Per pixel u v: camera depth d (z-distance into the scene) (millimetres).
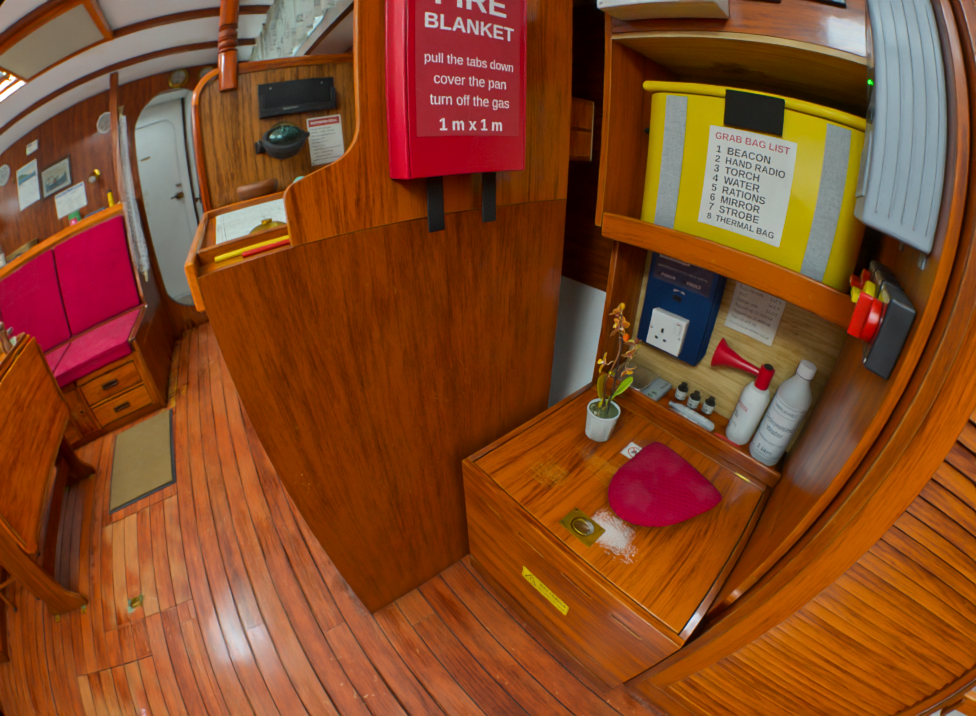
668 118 510
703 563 501
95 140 1141
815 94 417
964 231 96
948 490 128
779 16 256
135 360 1274
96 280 1301
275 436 463
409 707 606
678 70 596
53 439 710
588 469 697
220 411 1481
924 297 151
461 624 810
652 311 823
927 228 138
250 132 886
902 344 179
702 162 502
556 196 626
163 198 2341
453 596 879
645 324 852
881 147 149
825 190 359
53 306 1104
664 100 500
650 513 568
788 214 424
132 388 1425
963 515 109
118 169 1215
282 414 459
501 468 703
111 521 852
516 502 636
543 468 702
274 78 841
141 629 570
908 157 130
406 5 279
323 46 964
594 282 1110
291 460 495
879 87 123
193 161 2282
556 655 732
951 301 117
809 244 412
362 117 363
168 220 2466
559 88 518
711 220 533
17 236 884
